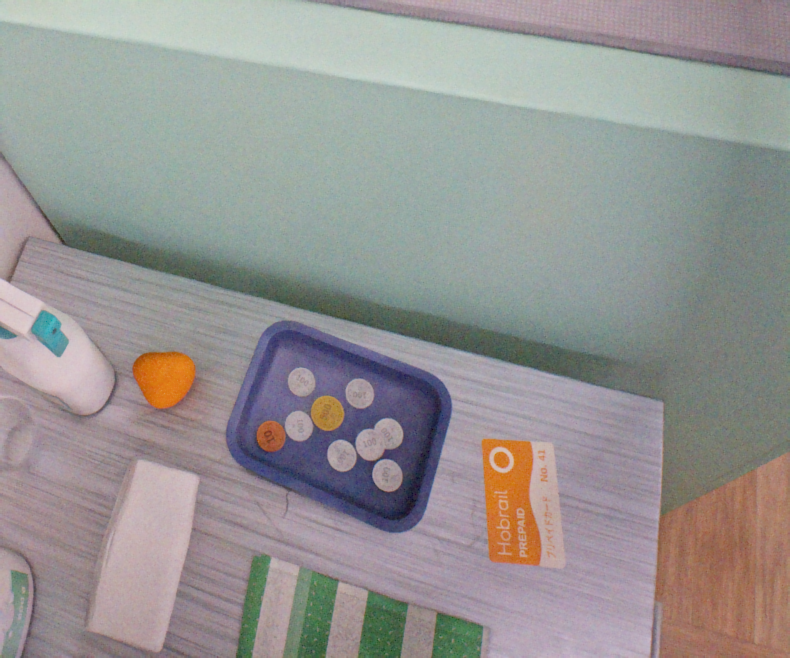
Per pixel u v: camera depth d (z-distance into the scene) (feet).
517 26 1.510
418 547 2.008
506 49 1.504
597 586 1.873
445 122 1.562
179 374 2.261
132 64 1.792
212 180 2.137
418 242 2.021
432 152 1.665
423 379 2.157
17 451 2.367
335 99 1.630
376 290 2.369
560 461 2.036
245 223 2.294
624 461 2.001
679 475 2.848
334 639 1.900
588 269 1.838
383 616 1.901
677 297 1.802
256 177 2.035
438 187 1.770
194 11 1.720
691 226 1.557
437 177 1.738
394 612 1.899
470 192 1.741
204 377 2.364
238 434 2.209
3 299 1.890
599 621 1.834
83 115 2.085
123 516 2.161
